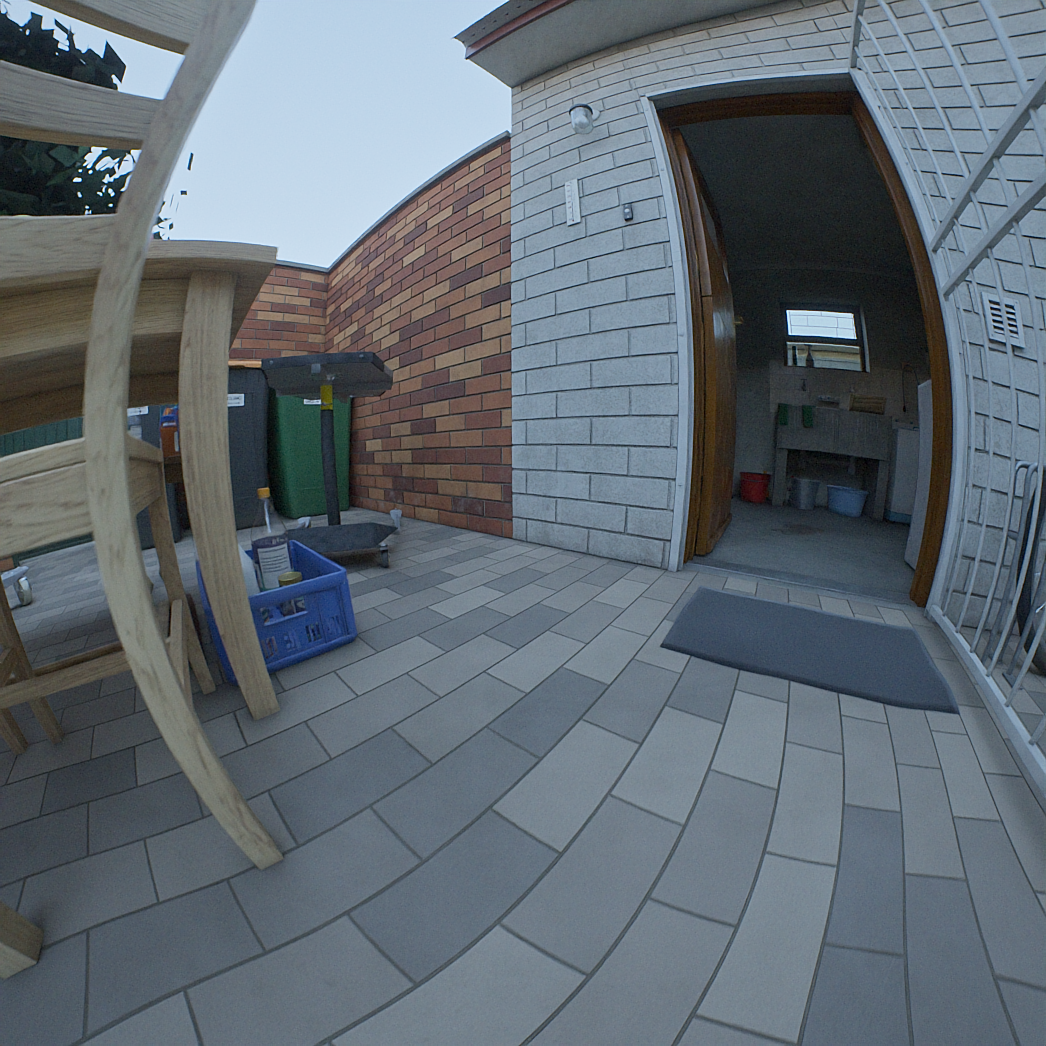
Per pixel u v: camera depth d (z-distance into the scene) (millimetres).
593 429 1245
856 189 927
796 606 821
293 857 243
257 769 354
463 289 1498
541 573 1168
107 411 137
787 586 969
